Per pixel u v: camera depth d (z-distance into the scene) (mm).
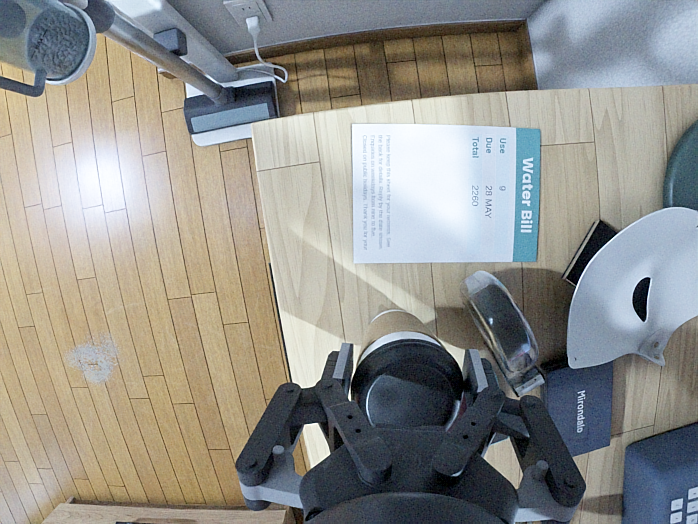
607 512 339
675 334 303
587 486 333
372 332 255
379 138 283
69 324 1074
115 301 1053
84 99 956
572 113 275
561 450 139
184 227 1010
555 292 300
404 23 835
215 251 1018
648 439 315
